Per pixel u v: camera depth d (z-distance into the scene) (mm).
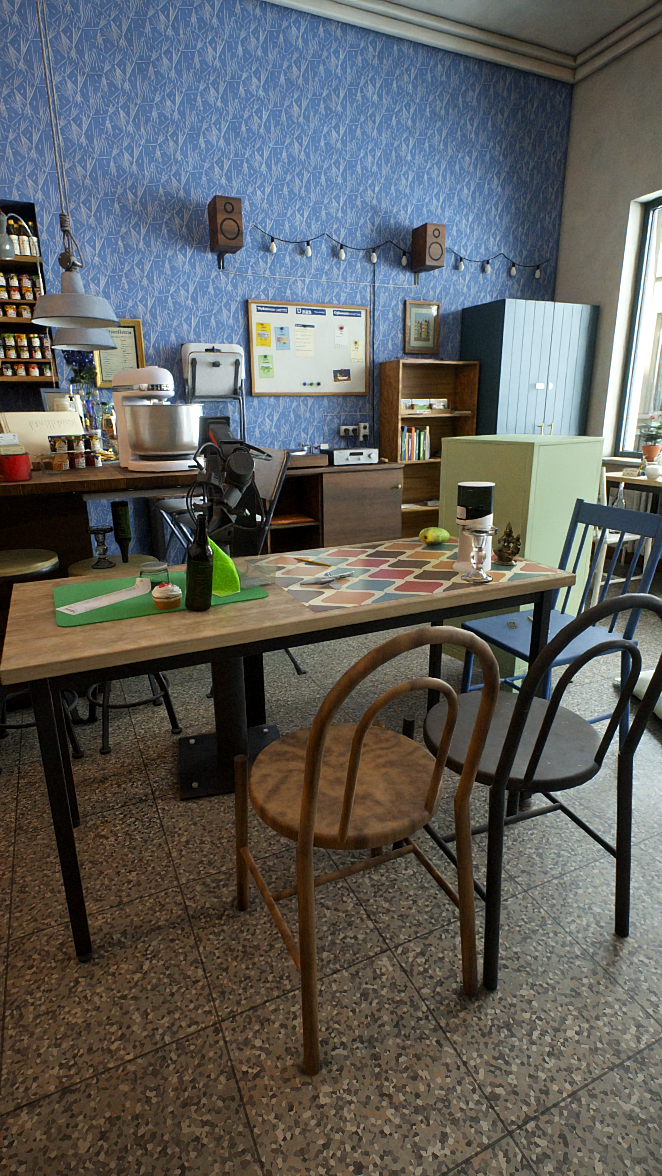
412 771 1262
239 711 2007
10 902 1511
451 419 4770
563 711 1497
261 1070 1121
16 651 1147
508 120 4336
